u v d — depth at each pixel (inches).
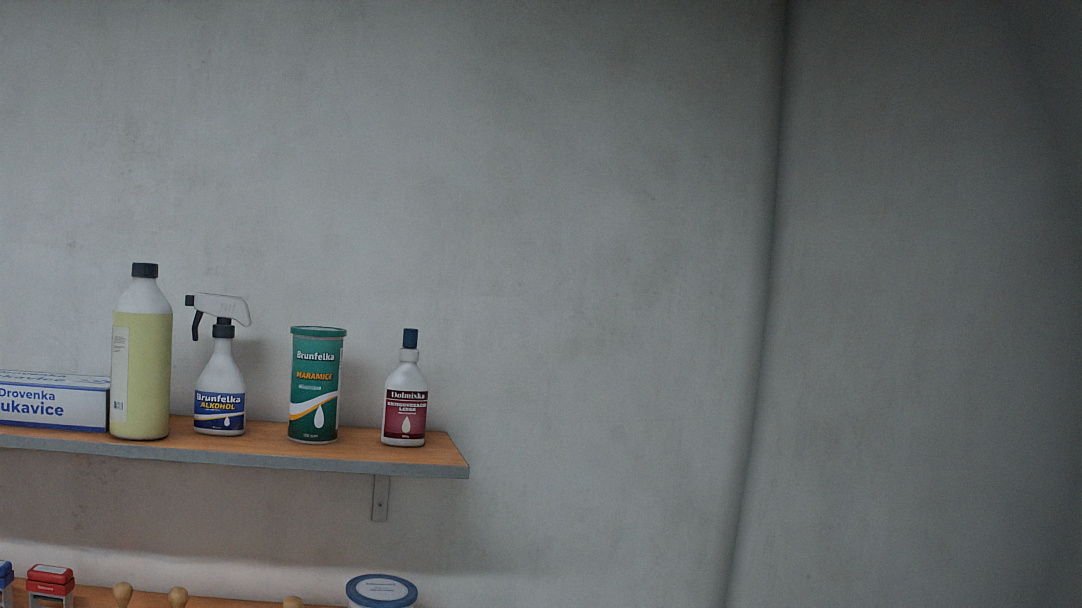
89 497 45.97
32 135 43.51
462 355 45.03
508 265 44.44
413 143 43.66
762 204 44.02
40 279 44.47
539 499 46.02
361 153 43.72
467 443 45.61
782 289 42.99
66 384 39.32
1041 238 25.67
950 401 29.32
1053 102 25.59
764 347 44.78
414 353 40.13
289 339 44.90
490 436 45.57
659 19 42.78
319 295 44.62
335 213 44.10
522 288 44.59
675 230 44.21
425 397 40.36
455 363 45.08
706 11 42.70
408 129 43.57
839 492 36.26
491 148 43.69
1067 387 24.45
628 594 46.76
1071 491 24.14
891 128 33.54
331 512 46.07
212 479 45.83
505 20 42.83
